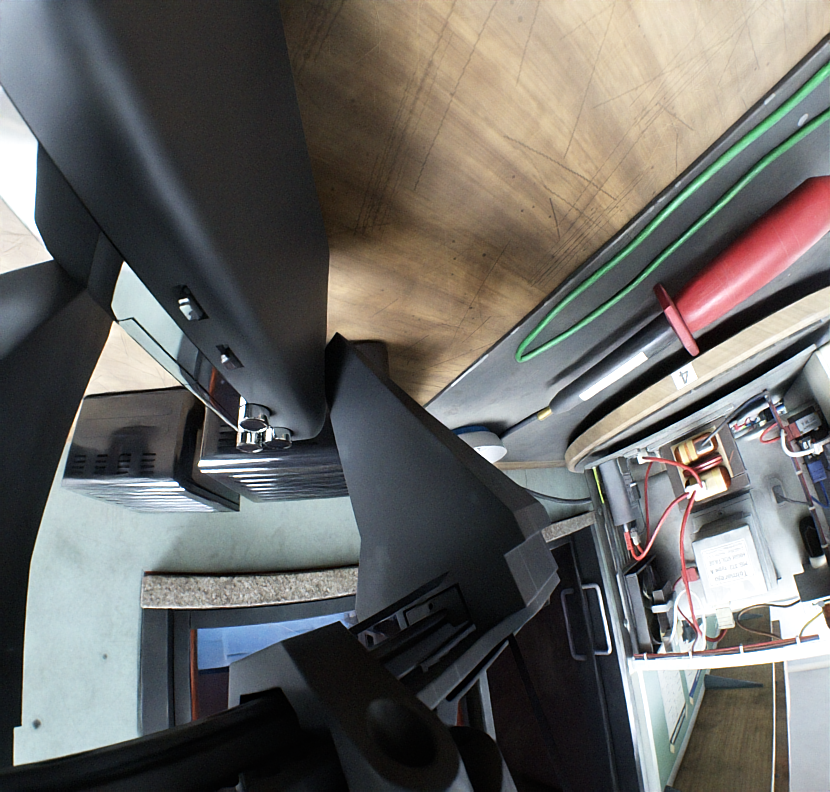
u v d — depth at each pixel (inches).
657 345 7.34
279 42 2.37
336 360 3.88
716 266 5.80
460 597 2.55
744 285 5.33
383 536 3.16
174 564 10.62
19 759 4.08
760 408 16.64
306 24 2.60
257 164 2.00
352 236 5.16
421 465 2.97
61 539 8.09
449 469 2.79
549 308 7.49
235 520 12.99
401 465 3.10
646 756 19.77
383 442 3.27
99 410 6.95
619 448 15.13
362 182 4.38
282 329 2.48
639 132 4.02
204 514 12.25
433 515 2.84
